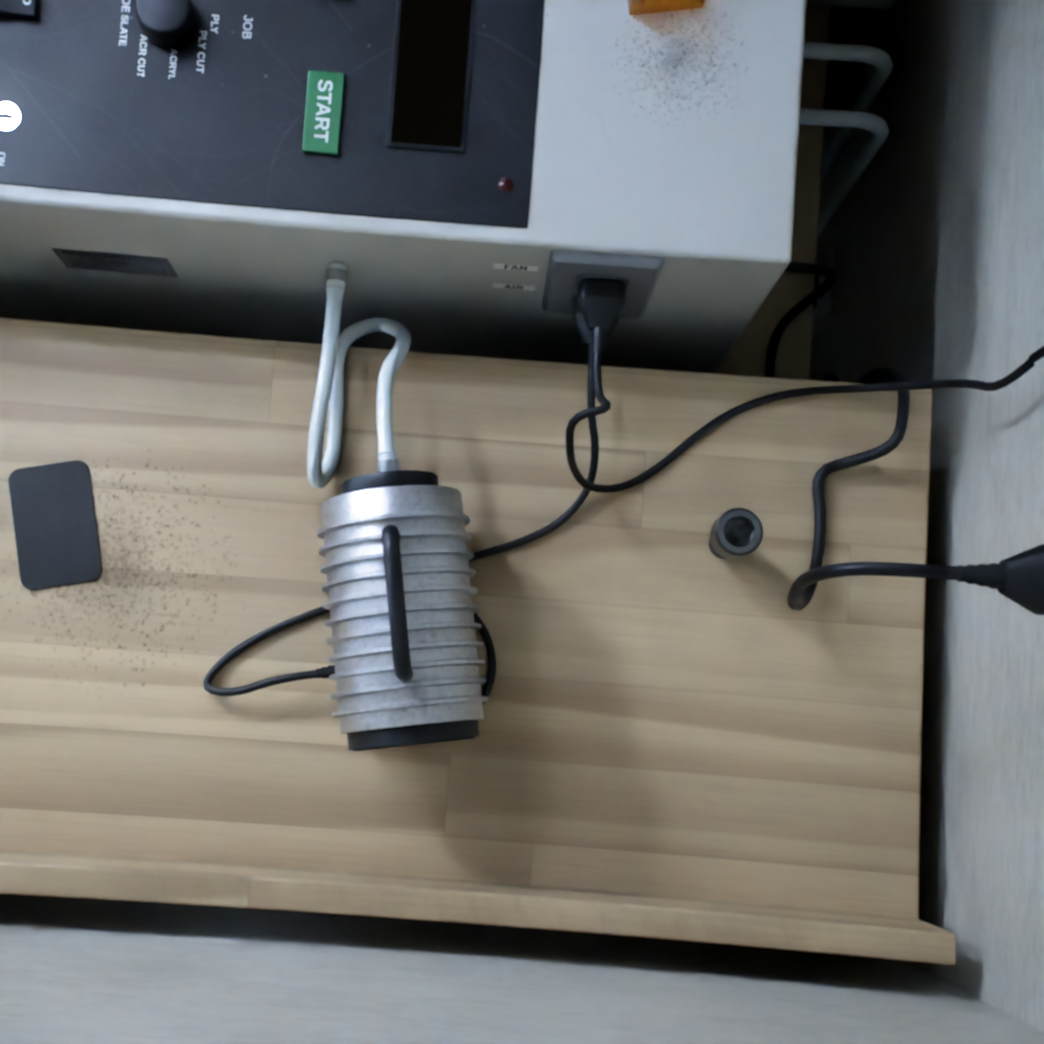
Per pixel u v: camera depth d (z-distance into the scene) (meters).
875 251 1.259
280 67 0.902
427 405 0.988
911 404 0.992
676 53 0.907
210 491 0.978
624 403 0.990
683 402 0.991
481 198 0.892
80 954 0.800
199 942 0.868
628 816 0.953
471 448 0.985
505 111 0.900
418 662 0.858
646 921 0.876
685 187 0.896
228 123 0.896
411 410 0.988
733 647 0.969
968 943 0.916
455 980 0.795
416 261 0.936
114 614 0.967
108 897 0.875
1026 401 0.881
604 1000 0.769
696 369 1.145
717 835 0.952
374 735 0.864
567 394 0.991
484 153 0.896
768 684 0.966
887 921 0.911
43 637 0.964
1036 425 0.862
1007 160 0.952
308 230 0.894
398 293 1.006
